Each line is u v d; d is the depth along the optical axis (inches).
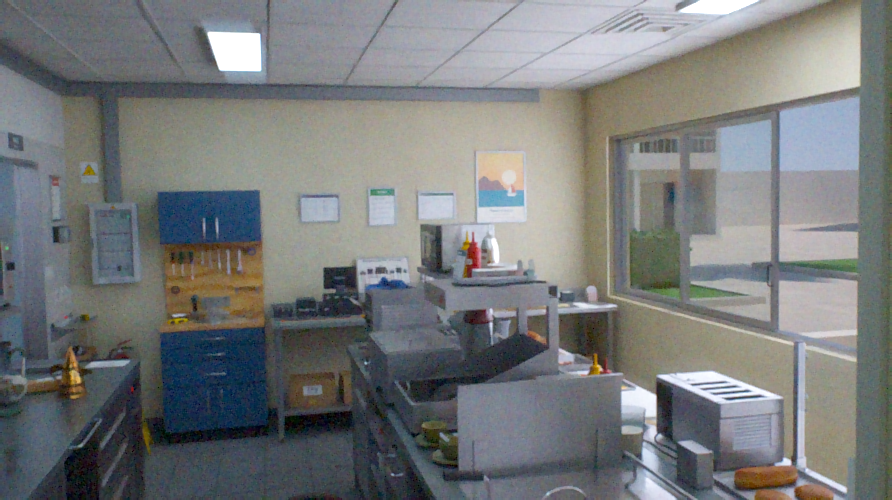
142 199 237.14
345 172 251.31
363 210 253.36
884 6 63.56
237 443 225.93
